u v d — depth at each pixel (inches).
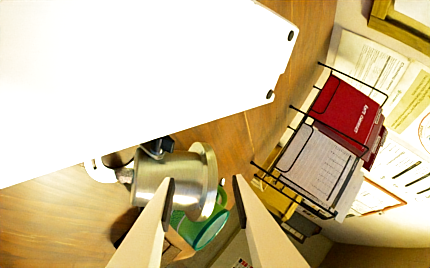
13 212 5.85
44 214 7.25
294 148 29.21
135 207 12.70
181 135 13.09
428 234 58.35
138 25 3.60
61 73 2.88
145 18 3.63
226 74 6.76
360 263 131.04
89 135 3.86
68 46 2.77
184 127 6.36
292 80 26.25
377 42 29.25
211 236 14.57
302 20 19.72
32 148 2.92
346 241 181.68
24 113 2.60
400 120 37.20
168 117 5.57
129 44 3.66
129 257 2.29
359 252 147.07
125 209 11.95
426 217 52.55
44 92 2.77
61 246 8.68
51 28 2.41
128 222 12.81
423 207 50.59
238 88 7.83
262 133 26.50
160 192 3.75
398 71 29.86
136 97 4.41
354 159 27.44
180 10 4.15
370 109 29.88
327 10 25.37
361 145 25.85
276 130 31.68
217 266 255.04
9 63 2.10
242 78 7.71
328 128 29.70
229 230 229.07
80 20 2.72
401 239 82.71
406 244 82.58
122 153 9.82
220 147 18.50
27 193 6.27
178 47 4.66
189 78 5.48
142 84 4.38
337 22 32.11
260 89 9.50
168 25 4.13
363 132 28.61
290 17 17.19
